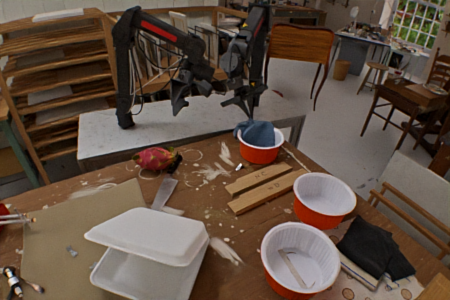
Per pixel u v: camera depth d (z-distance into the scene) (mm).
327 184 698
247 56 824
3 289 467
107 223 461
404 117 3197
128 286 499
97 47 1751
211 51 2111
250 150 808
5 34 1486
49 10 1589
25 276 497
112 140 943
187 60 859
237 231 625
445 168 1301
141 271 527
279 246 584
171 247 418
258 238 611
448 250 883
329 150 2487
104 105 1767
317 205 701
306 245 570
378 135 2773
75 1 1646
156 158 747
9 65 1431
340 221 630
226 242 599
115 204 675
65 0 1608
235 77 797
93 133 977
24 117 1652
